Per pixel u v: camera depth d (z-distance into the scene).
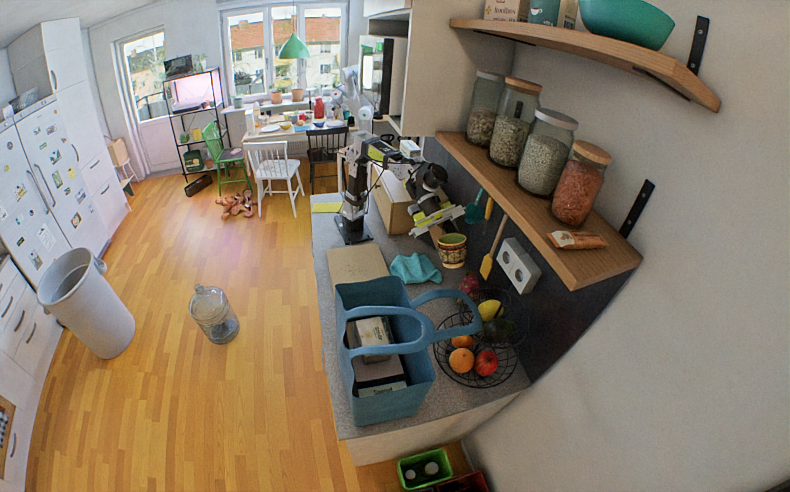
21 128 0.914
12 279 0.885
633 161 0.424
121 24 1.987
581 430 0.548
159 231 2.533
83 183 1.808
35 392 0.857
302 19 2.833
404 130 0.797
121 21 1.962
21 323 0.901
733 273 0.231
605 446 0.455
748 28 0.113
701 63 0.226
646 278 0.416
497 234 0.856
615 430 0.439
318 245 1.227
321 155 2.981
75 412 0.968
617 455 0.411
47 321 1.196
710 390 0.238
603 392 0.501
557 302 0.672
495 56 0.699
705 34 0.194
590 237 0.424
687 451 0.240
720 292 0.254
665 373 0.346
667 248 0.367
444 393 0.757
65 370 1.158
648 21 0.212
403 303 0.739
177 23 2.312
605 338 0.516
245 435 1.256
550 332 0.698
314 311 2.005
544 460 0.671
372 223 1.369
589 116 0.512
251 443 1.226
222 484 0.997
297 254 2.446
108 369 1.316
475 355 0.859
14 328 0.817
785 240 0.135
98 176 2.093
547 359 0.706
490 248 0.990
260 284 2.150
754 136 0.170
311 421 1.389
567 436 0.595
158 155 3.409
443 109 0.780
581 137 0.549
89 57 1.990
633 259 0.414
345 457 1.242
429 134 0.822
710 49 0.199
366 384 0.771
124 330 1.477
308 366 1.666
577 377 0.594
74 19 1.182
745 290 0.205
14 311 0.854
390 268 1.141
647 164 0.393
